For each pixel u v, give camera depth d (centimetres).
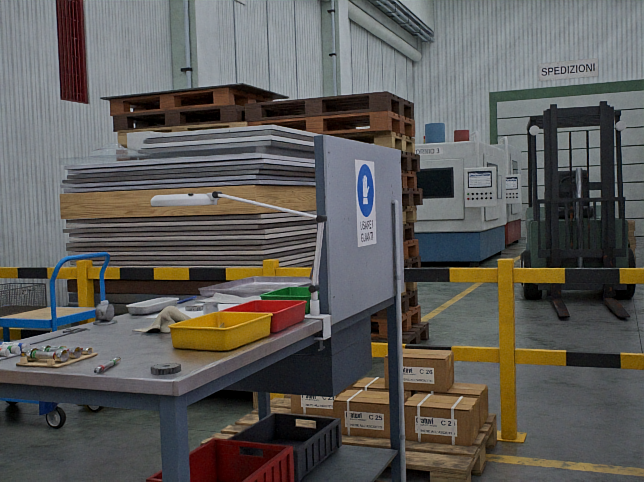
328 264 214.9
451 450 313.8
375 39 1918.6
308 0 1500.4
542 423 394.1
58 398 153.4
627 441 361.0
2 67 747.8
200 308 230.4
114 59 915.5
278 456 234.7
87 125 866.9
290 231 473.4
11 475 342.2
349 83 1604.9
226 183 437.8
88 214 474.5
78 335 194.2
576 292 919.5
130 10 947.2
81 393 151.1
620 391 452.7
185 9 1013.0
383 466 270.7
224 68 1173.7
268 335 183.6
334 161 219.0
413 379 352.8
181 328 169.0
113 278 451.3
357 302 236.9
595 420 396.2
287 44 1401.4
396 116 580.3
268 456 246.8
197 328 166.9
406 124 621.7
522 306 817.0
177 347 170.3
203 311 219.1
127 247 466.7
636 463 331.2
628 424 387.5
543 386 470.6
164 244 454.1
